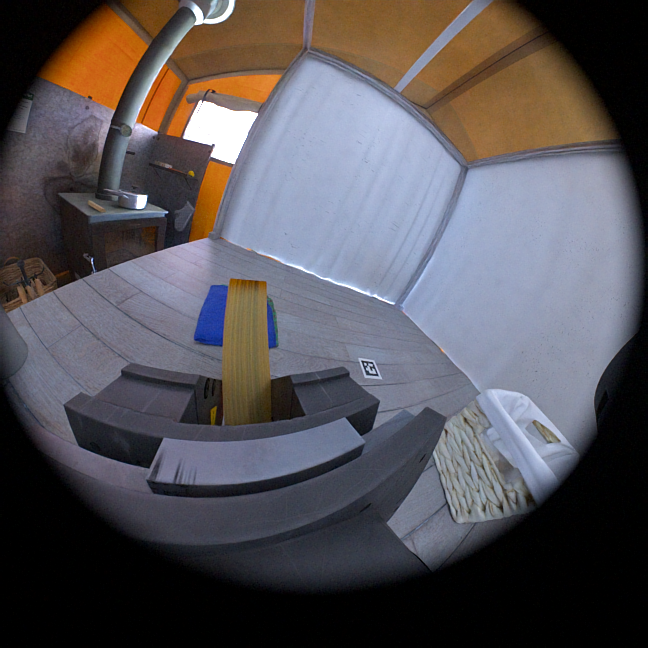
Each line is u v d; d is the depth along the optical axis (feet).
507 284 0.927
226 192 1.610
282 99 1.342
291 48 1.664
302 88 1.293
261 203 1.818
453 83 1.510
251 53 1.691
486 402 0.250
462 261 1.605
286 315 1.046
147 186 2.690
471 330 1.186
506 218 1.047
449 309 1.582
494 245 1.184
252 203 1.803
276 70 2.343
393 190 1.901
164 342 0.427
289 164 1.687
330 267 2.201
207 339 0.534
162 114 2.111
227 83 2.329
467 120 2.107
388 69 1.924
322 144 1.632
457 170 1.782
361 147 1.654
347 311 1.533
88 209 0.764
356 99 1.384
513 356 0.609
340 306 1.580
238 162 1.503
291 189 1.805
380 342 1.182
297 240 2.007
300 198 1.854
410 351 1.193
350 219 1.966
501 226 1.110
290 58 1.972
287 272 1.847
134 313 0.425
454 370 1.048
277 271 1.736
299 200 1.863
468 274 1.468
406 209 2.001
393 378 0.786
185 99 2.276
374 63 1.856
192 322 0.601
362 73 1.128
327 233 2.030
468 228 1.612
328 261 2.146
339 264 2.210
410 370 0.911
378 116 1.484
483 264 1.292
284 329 0.898
